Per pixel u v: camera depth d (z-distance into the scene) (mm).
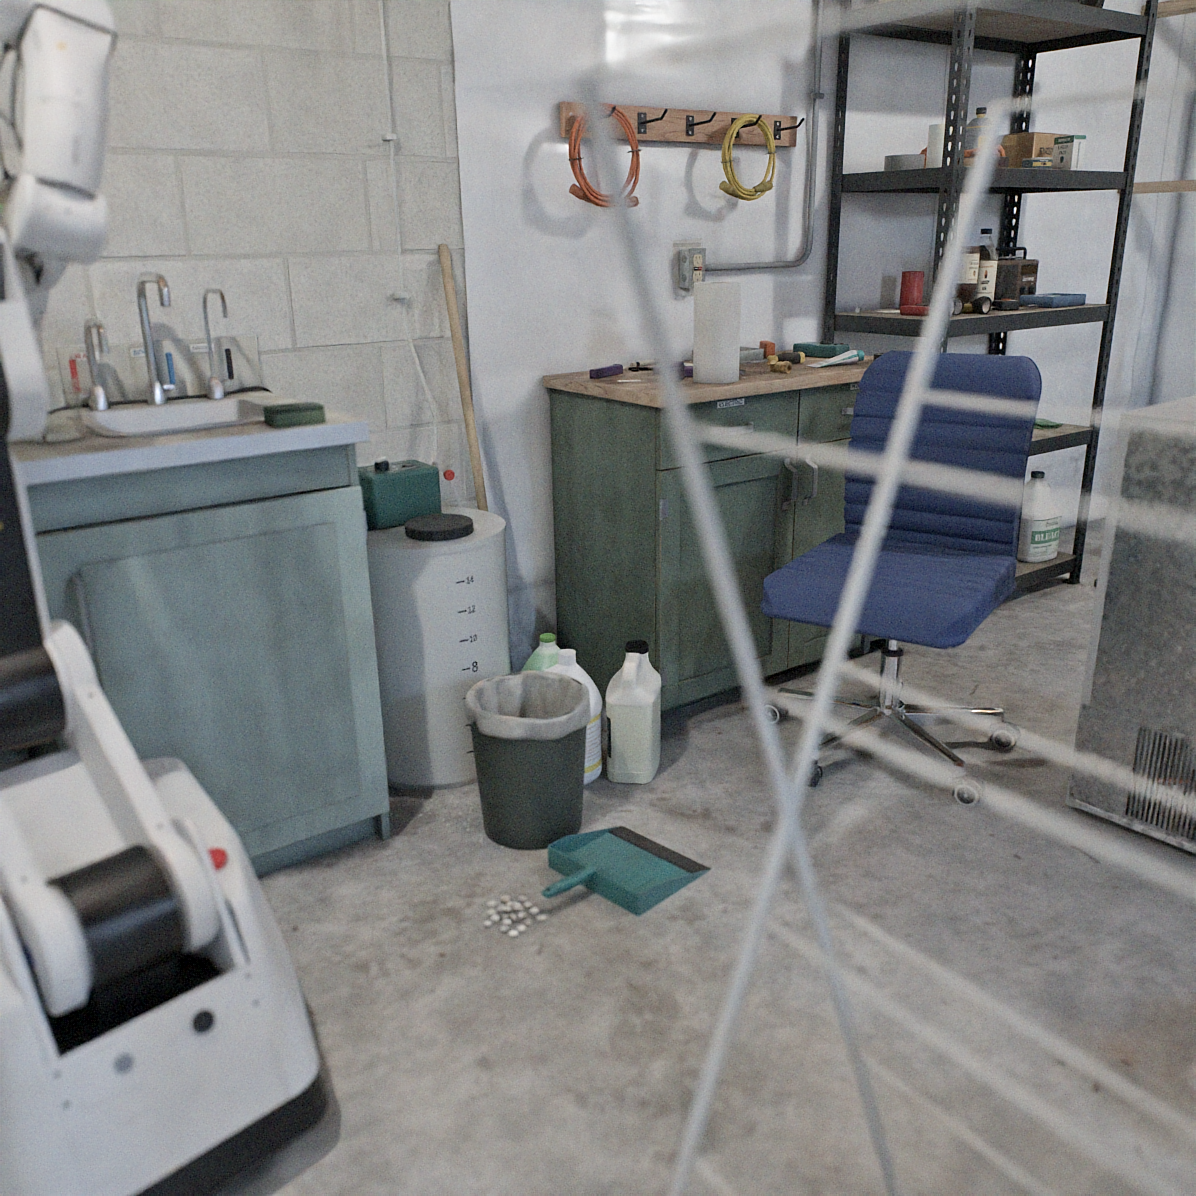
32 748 2188
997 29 3272
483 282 2624
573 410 2732
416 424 2626
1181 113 4186
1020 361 2443
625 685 2381
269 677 1976
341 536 1991
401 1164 1459
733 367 2569
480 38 2463
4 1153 1231
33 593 1419
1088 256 4063
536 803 2157
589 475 2733
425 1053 1657
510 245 2641
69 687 1449
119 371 2189
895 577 2348
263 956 1420
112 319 2173
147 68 2096
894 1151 1466
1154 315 4436
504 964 1856
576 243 2748
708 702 2877
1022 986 1780
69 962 1236
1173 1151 1458
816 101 3062
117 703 1826
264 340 2360
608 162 696
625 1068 1620
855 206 3294
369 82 2351
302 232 2349
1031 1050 1642
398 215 2465
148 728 1869
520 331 2722
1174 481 1989
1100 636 2165
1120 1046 1646
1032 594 3676
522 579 2915
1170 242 4369
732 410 2577
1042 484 3648
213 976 1471
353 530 2002
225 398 2217
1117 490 2074
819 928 1057
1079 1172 1429
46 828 1428
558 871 2119
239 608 1909
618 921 1967
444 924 1967
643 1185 1421
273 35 2213
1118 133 3982
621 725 2410
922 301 3585
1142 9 3874
